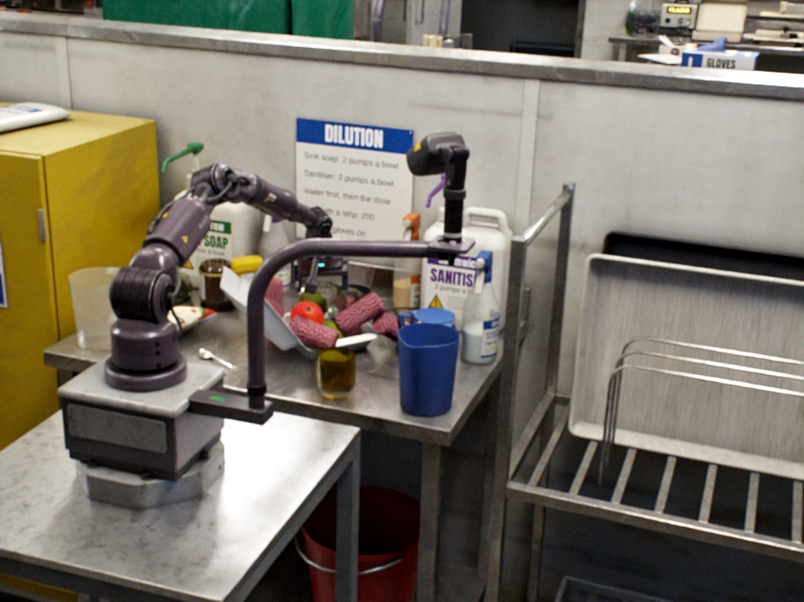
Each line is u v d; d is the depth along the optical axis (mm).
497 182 2411
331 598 2350
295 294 2596
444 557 2795
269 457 1831
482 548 2615
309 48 2457
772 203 2218
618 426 2228
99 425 1659
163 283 1644
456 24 8560
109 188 2495
